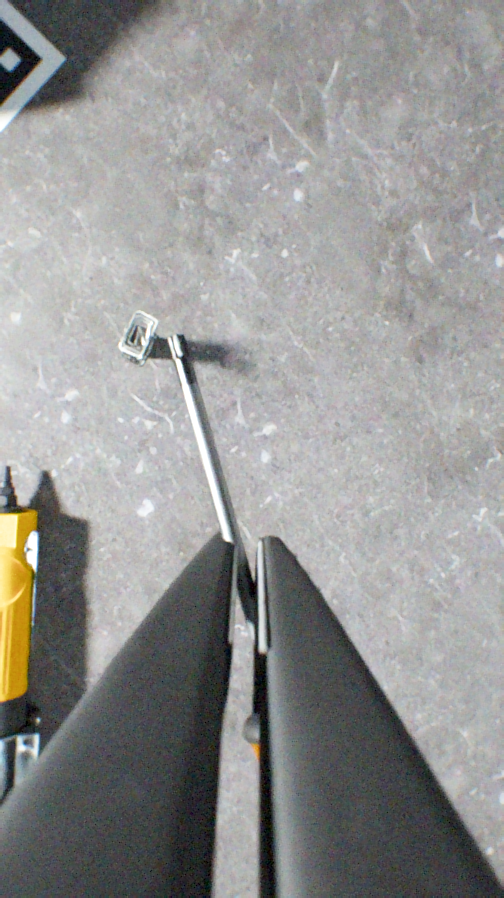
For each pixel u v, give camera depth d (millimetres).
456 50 436
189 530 456
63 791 88
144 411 450
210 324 447
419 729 465
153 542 456
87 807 86
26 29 434
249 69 436
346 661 123
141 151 439
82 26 434
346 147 439
